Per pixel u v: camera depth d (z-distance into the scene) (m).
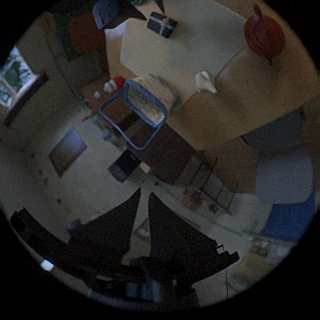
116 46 0.281
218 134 0.319
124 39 0.233
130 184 1.500
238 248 0.636
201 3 0.055
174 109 0.387
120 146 1.658
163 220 0.058
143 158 1.243
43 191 0.860
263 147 0.401
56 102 1.316
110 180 1.429
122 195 1.402
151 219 0.072
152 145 1.330
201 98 0.268
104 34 0.442
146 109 0.389
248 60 0.103
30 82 0.461
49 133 1.256
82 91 1.272
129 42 0.238
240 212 1.276
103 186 1.361
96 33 0.390
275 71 0.070
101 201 1.261
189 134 0.443
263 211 0.813
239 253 0.530
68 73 1.149
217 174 1.839
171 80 0.288
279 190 0.200
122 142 1.690
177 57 0.209
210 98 0.246
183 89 0.286
